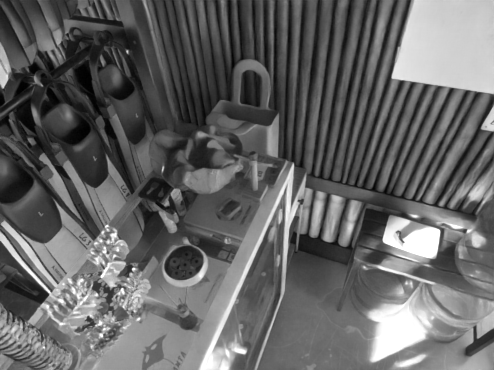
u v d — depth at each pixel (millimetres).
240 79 1325
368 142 1421
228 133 1125
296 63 1202
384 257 1396
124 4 894
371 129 1287
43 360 640
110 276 616
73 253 1037
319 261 2028
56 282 988
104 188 1093
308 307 1845
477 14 746
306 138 1434
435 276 1332
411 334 1731
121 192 1182
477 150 1184
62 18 840
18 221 814
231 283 839
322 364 1654
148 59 1009
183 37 1290
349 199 1620
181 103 1549
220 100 1398
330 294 1889
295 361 1668
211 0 1147
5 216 795
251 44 1210
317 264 2015
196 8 1191
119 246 619
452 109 1111
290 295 1894
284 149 1542
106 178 1081
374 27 1026
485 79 835
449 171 1287
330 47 1191
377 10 1051
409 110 1169
